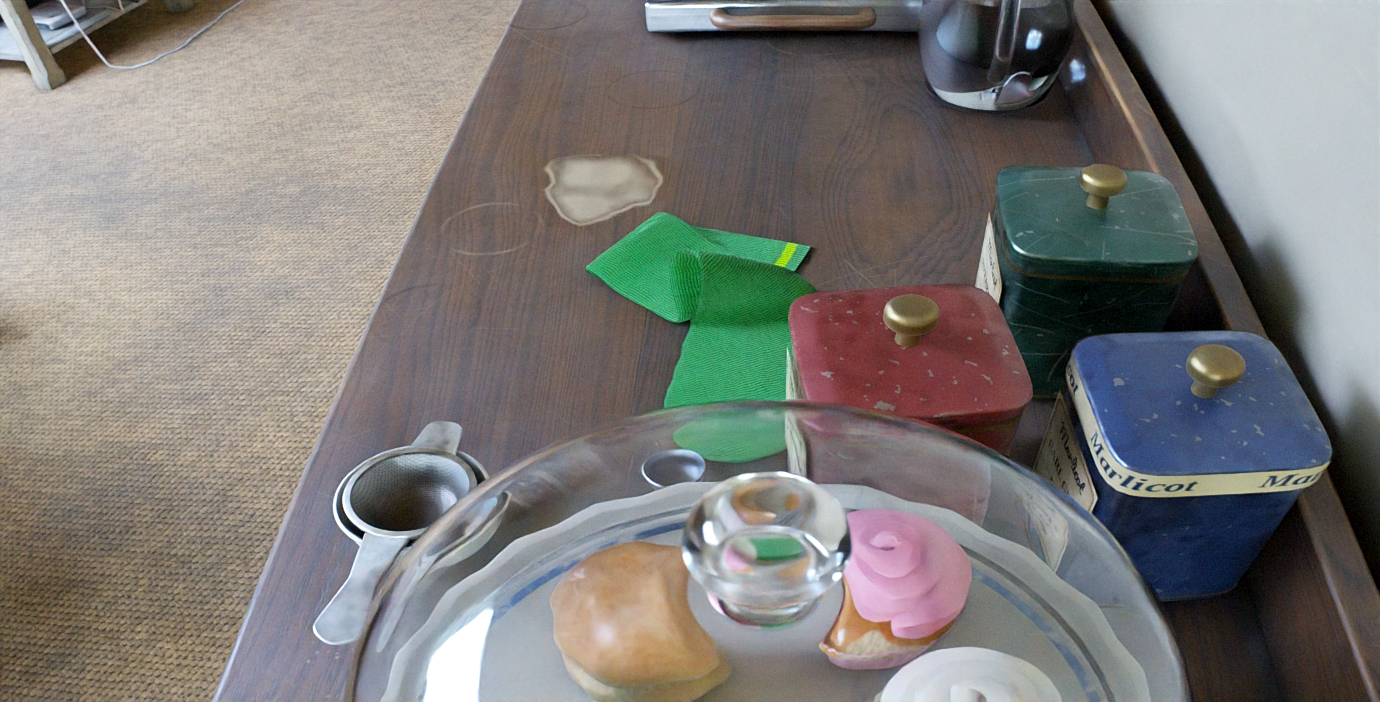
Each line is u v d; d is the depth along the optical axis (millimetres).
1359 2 468
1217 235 599
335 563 543
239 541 1609
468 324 679
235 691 487
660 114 863
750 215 752
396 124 2534
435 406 625
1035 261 522
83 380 1904
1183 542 454
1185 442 418
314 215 2261
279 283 2089
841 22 900
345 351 1926
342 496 536
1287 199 557
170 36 3041
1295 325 550
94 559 1590
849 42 947
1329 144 507
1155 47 762
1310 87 524
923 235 725
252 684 490
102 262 2182
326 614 477
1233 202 632
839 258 711
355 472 546
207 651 1460
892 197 761
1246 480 414
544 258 726
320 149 2468
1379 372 463
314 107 2628
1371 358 470
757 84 894
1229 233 639
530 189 790
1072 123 829
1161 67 751
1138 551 460
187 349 1954
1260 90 586
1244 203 615
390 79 2715
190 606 1519
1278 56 559
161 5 3237
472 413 620
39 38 2736
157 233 2249
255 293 2069
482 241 744
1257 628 484
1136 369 450
